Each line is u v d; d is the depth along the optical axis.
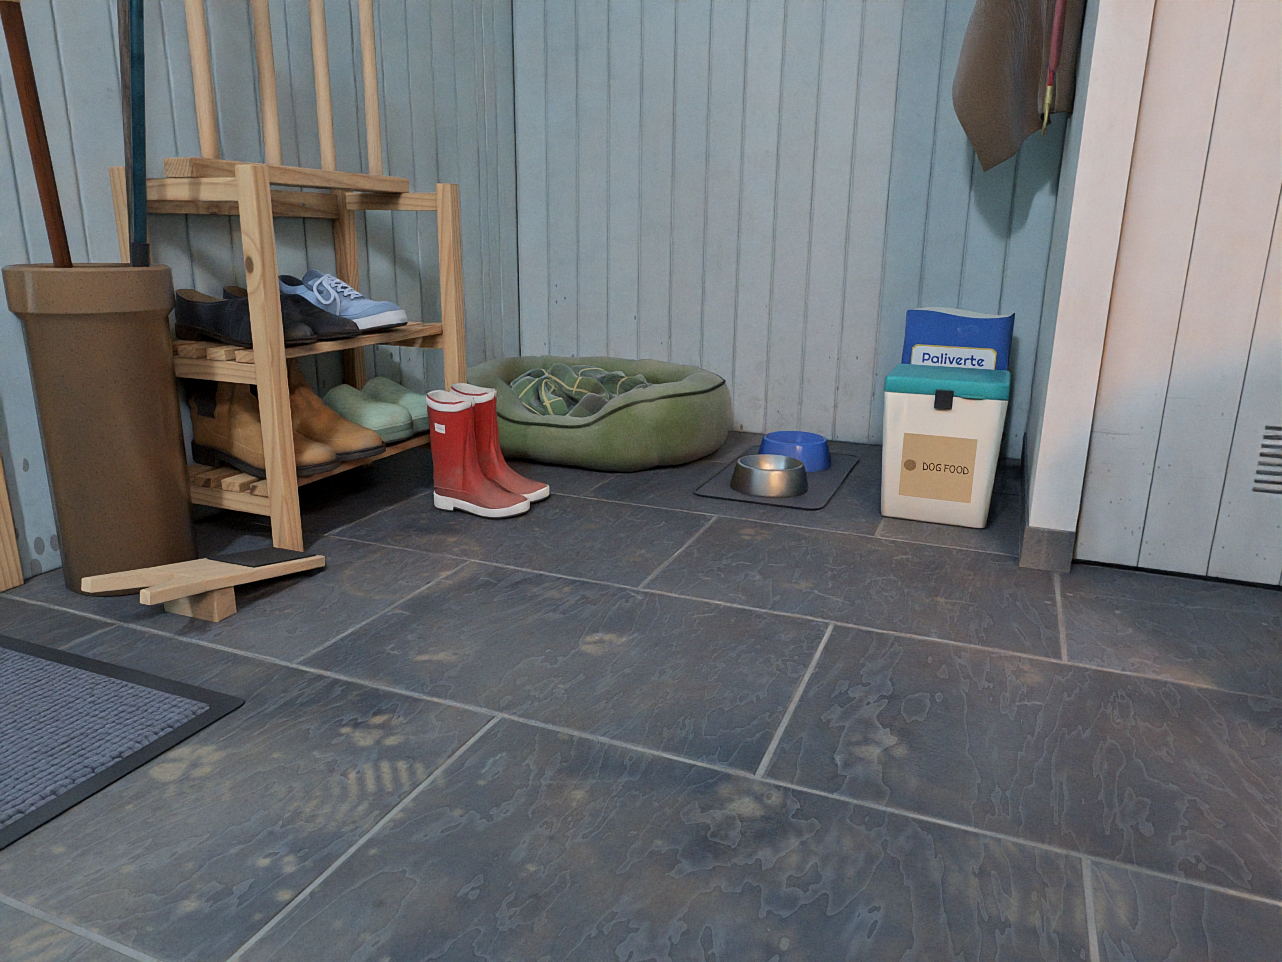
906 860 0.786
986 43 1.776
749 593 1.365
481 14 2.303
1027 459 1.925
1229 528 1.404
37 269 1.175
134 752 0.922
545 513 1.735
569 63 2.407
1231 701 1.067
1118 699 1.068
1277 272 1.301
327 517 1.689
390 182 1.774
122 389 1.251
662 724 0.997
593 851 0.791
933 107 2.102
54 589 1.337
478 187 2.378
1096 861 0.789
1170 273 1.351
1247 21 1.244
